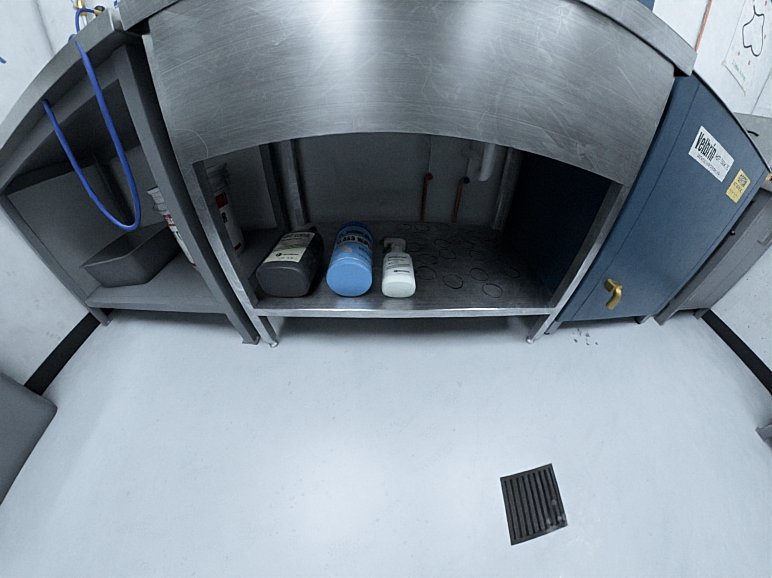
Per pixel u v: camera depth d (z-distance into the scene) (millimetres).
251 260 746
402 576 239
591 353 623
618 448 357
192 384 543
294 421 502
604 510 255
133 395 467
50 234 400
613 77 143
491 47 161
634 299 548
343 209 947
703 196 236
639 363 552
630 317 750
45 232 375
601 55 127
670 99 141
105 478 257
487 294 585
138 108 185
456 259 721
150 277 667
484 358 650
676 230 328
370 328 751
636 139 196
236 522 291
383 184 867
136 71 145
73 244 522
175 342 660
